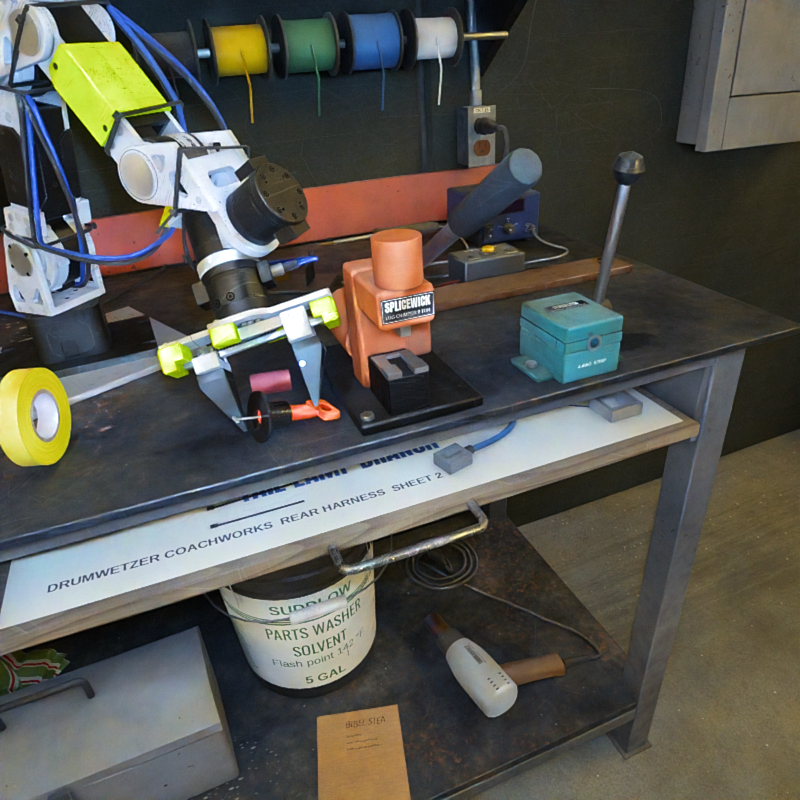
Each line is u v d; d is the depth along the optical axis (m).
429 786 0.987
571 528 1.746
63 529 0.479
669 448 0.864
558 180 1.301
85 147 0.953
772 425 2.020
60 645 1.271
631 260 0.964
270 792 0.991
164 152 0.502
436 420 0.582
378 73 1.070
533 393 0.616
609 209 1.384
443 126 1.156
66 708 0.921
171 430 0.593
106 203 1.000
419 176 1.170
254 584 0.958
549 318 0.622
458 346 0.721
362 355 0.597
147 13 0.905
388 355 0.585
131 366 0.703
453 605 1.314
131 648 1.257
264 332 0.557
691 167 1.418
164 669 0.977
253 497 0.697
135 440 0.581
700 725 1.217
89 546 0.639
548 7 1.128
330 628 1.053
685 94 1.310
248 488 0.575
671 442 0.769
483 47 1.068
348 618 1.074
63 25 0.514
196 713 0.933
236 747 1.061
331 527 0.645
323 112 1.065
